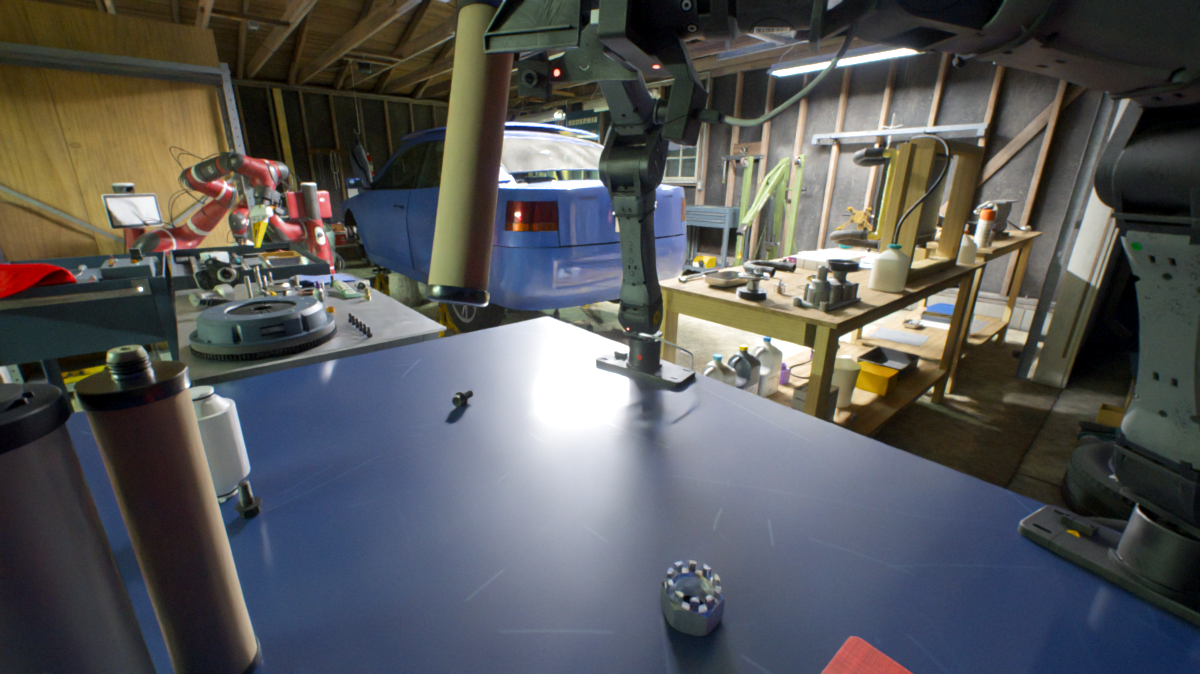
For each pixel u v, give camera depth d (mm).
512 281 2871
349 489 561
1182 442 371
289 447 648
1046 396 2805
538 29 304
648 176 705
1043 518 504
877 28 298
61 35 2625
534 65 509
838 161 4970
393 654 367
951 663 362
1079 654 370
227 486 527
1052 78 3688
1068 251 3800
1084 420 2524
